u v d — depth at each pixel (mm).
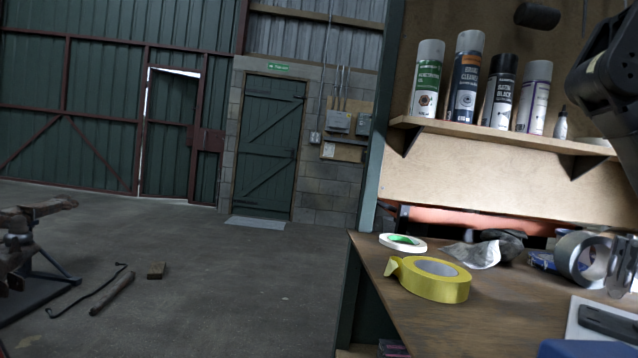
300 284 2165
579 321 368
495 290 487
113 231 2725
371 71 4099
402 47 760
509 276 568
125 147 4215
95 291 1644
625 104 305
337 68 3913
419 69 694
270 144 4027
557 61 784
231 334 1471
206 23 4110
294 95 3939
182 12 4079
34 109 4048
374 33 4127
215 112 4234
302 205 4103
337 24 4077
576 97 360
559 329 372
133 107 4168
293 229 3721
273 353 1372
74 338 1258
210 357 1285
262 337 1482
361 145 4046
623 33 290
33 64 4034
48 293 1500
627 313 416
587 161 771
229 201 4048
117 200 3969
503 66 691
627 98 305
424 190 799
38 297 1448
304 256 2781
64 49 4051
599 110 335
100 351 1209
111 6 4019
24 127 4111
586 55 368
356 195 4127
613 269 506
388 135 780
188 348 1321
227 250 2664
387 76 753
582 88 342
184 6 4072
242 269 2293
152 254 2331
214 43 4142
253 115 3979
